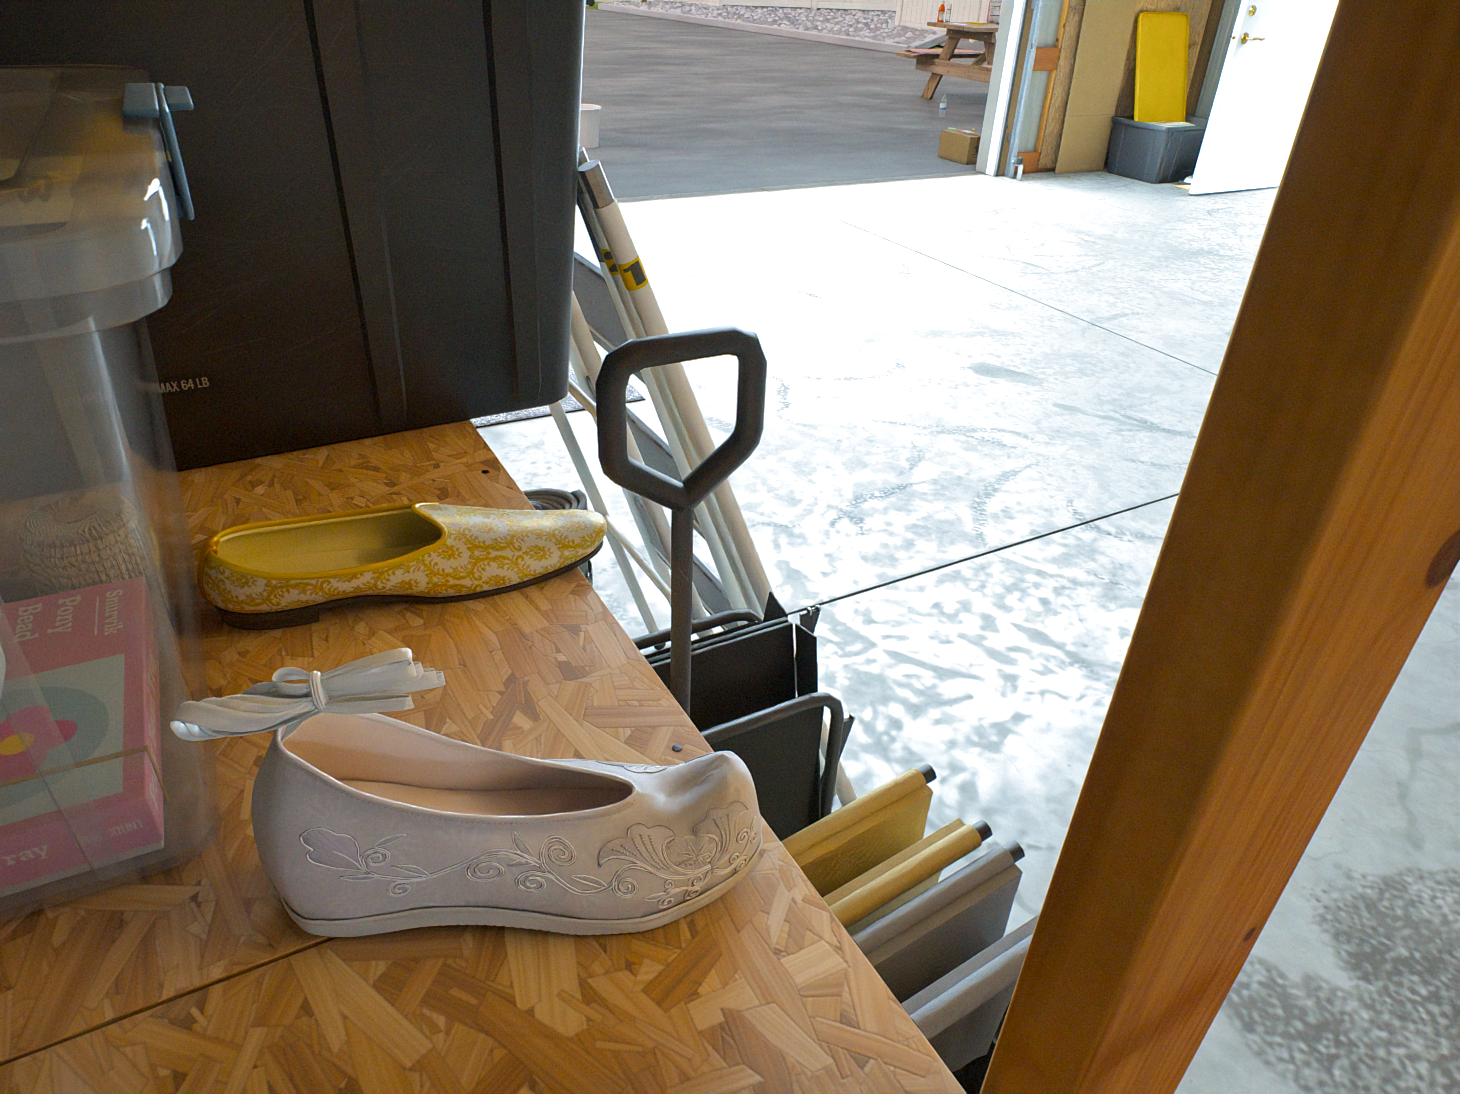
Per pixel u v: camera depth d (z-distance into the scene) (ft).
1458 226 0.596
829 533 7.985
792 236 16.260
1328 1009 4.473
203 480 2.754
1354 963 4.690
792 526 8.057
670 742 1.927
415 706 1.985
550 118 2.754
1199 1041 1.305
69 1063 1.331
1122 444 9.715
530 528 2.365
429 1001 1.436
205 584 2.116
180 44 2.238
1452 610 7.386
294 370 2.784
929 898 2.837
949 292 13.900
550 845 1.492
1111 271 15.244
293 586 2.097
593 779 1.745
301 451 2.932
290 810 1.381
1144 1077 1.252
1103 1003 1.050
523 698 2.020
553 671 2.099
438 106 2.589
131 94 1.522
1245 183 21.319
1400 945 4.787
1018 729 6.039
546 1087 1.335
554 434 9.368
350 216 2.616
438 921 1.520
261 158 2.449
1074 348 12.093
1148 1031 1.150
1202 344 12.437
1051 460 9.332
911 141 25.252
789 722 3.458
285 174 2.496
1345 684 0.898
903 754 5.809
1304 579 0.739
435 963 1.490
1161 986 1.084
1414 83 0.590
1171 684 0.867
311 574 2.092
